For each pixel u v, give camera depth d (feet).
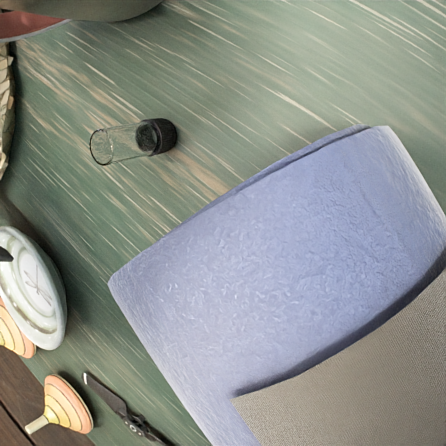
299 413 0.243
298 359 0.251
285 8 0.451
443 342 0.237
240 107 0.530
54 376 1.035
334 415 0.235
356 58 0.427
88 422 1.002
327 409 0.236
